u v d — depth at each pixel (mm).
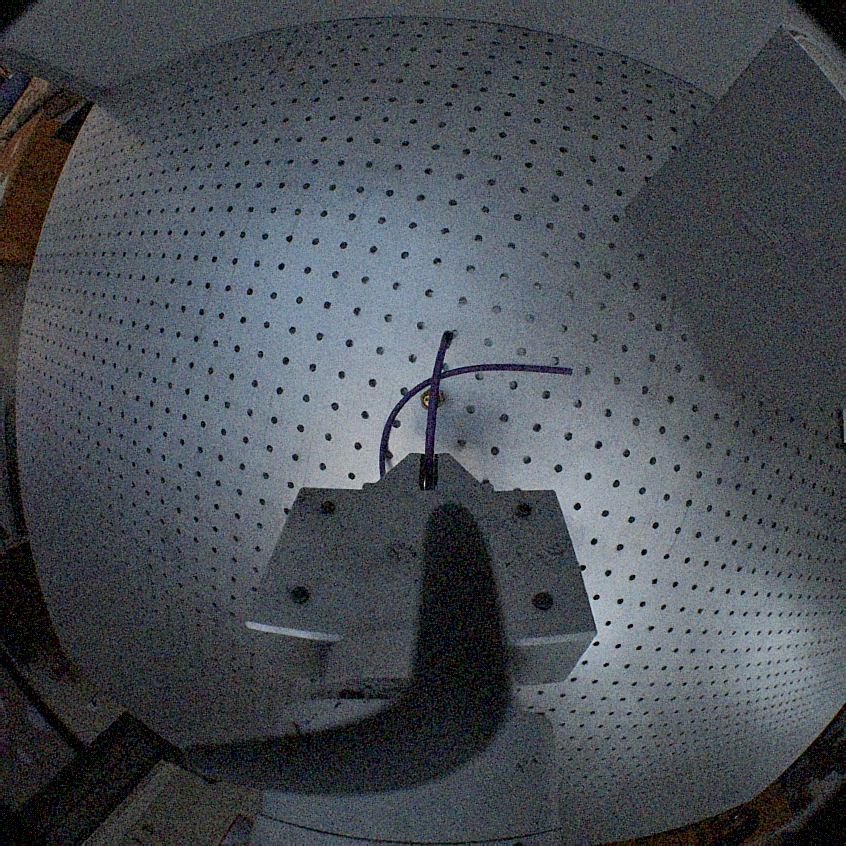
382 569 124
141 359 333
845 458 219
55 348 365
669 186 172
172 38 235
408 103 260
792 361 141
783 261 114
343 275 289
